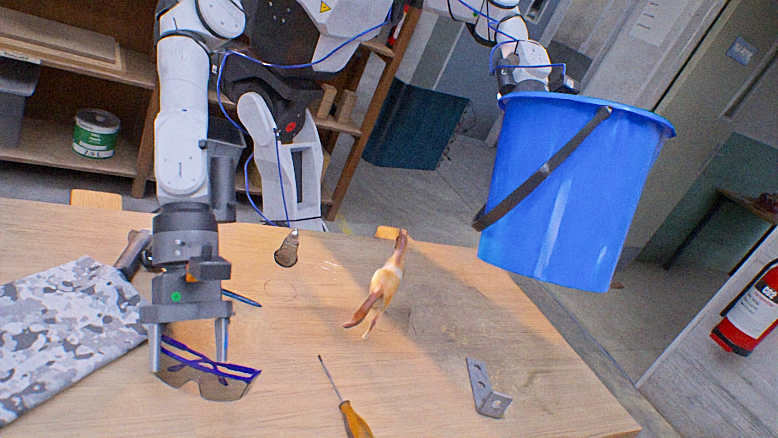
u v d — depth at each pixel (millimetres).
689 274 4415
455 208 3596
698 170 3408
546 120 761
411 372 934
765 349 2143
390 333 1003
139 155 2168
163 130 704
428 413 866
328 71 1236
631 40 2795
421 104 3549
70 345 693
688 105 2877
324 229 1402
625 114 731
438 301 1166
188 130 712
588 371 1170
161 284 689
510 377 1037
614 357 2737
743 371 2199
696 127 3066
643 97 2733
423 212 3326
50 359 665
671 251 4299
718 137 3274
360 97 4450
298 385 807
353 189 3200
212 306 719
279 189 1313
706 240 4423
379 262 1206
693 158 3282
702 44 2658
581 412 1034
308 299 991
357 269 1144
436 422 857
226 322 738
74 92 2237
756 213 3725
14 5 1988
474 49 4744
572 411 1025
